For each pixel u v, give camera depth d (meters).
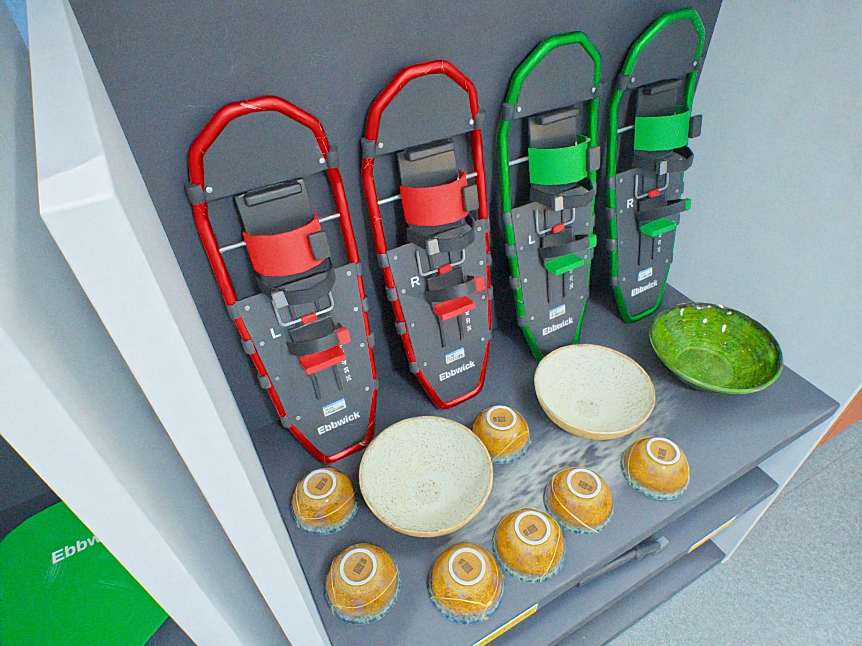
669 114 1.075
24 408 0.227
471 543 0.864
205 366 0.355
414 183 0.874
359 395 0.991
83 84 0.280
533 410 1.098
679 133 1.022
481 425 1.015
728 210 1.164
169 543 0.330
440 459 0.988
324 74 0.741
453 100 0.827
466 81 0.814
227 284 0.801
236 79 0.690
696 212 1.237
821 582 1.535
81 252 0.202
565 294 1.134
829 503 1.708
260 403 1.044
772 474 1.308
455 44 0.809
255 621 0.565
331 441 1.001
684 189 1.243
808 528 1.651
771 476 1.313
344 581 0.802
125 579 0.804
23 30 0.571
